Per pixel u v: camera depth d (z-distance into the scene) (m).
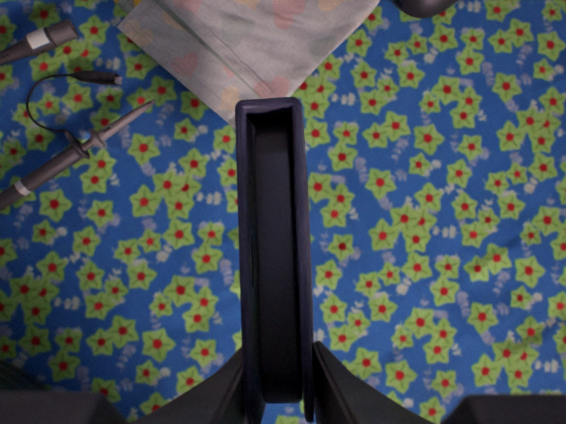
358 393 0.088
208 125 0.325
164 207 0.320
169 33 0.326
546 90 0.339
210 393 0.088
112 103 0.323
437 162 0.331
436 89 0.335
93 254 0.315
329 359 0.114
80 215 0.317
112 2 0.328
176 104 0.325
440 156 0.332
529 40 0.341
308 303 0.100
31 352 0.309
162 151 0.322
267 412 0.314
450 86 0.336
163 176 0.321
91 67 0.324
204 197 0.322
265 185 0.104
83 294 0.313
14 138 0.318
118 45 0.326
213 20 0.326
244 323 0.101
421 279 0.325
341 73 0.333
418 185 0.330
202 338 0.315
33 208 0.315
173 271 0.317
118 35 0.327
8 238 0.313
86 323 0.312
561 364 0.326
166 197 0.320
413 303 0.324
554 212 0.333
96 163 0.320
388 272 0.324
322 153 0.328
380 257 0.325
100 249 0.316
